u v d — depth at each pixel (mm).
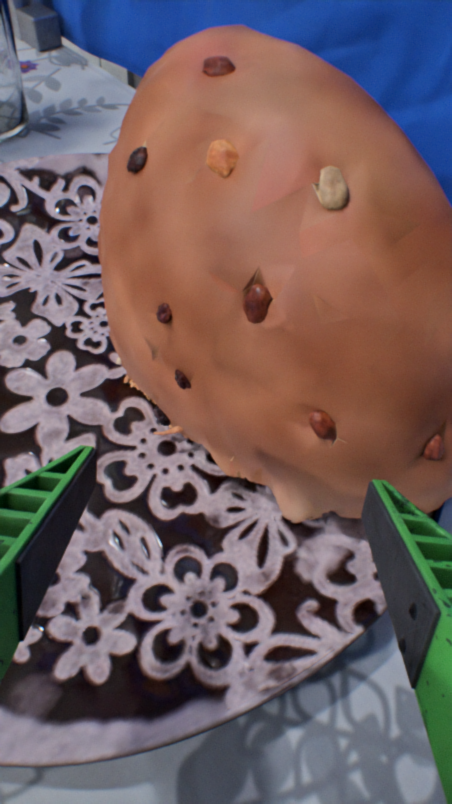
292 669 175
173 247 174
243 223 155
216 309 168
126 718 166
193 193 164
